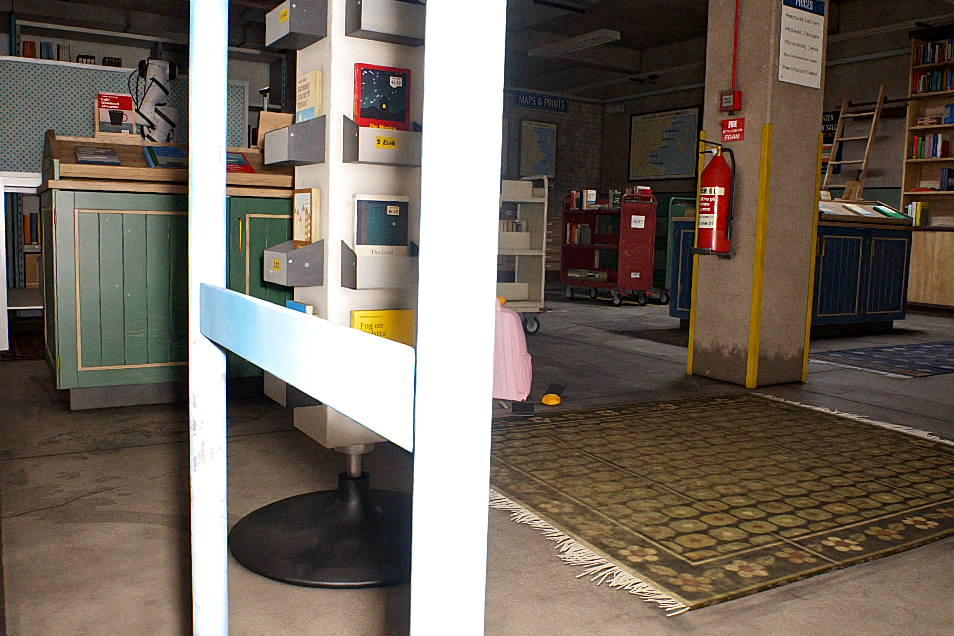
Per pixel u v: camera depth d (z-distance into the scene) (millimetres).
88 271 2768
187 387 3058
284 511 1817
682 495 2127
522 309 5205
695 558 1712
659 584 1580
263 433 2635
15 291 4770
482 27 236
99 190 2772
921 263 7649
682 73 10761
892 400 3480
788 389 3673
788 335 3776
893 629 1413
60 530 1751
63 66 5039
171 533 1764
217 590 559
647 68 11327
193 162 526
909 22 7817
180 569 1582
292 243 1727
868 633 1398
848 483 2262
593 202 7915
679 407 3211
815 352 4885
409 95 1618
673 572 1638
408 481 2191
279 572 1551
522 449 2533
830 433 2844
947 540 1846
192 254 533
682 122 10783
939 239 7479
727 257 3762
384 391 285
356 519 1732
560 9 7302
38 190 3231
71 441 2454
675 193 10952
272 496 2032
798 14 3569
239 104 5672
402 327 1637
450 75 237
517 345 3256
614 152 11986
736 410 3184
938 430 2941
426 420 251
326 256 1592
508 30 8100
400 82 1605
